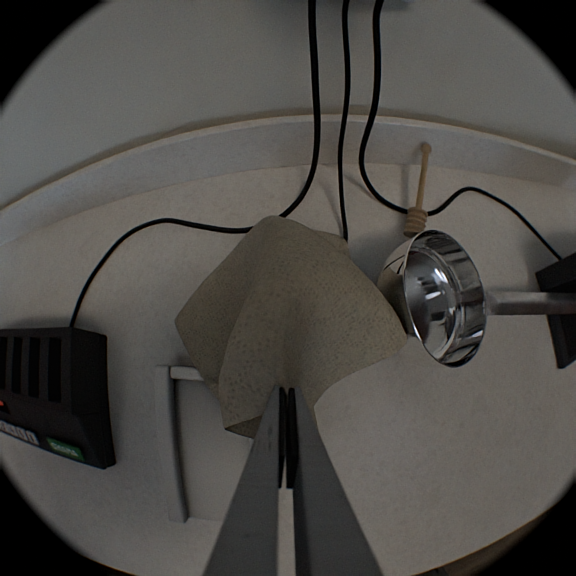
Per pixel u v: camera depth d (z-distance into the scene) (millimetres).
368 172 243
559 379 165
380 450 164
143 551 128
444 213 227
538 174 229
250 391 88
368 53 144
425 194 234
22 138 138
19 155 153
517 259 210
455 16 97
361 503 150
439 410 171
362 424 172
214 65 147
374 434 169
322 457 52
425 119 211
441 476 151
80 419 135
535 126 182
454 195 228
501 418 162
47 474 146
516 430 156
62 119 143
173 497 135
